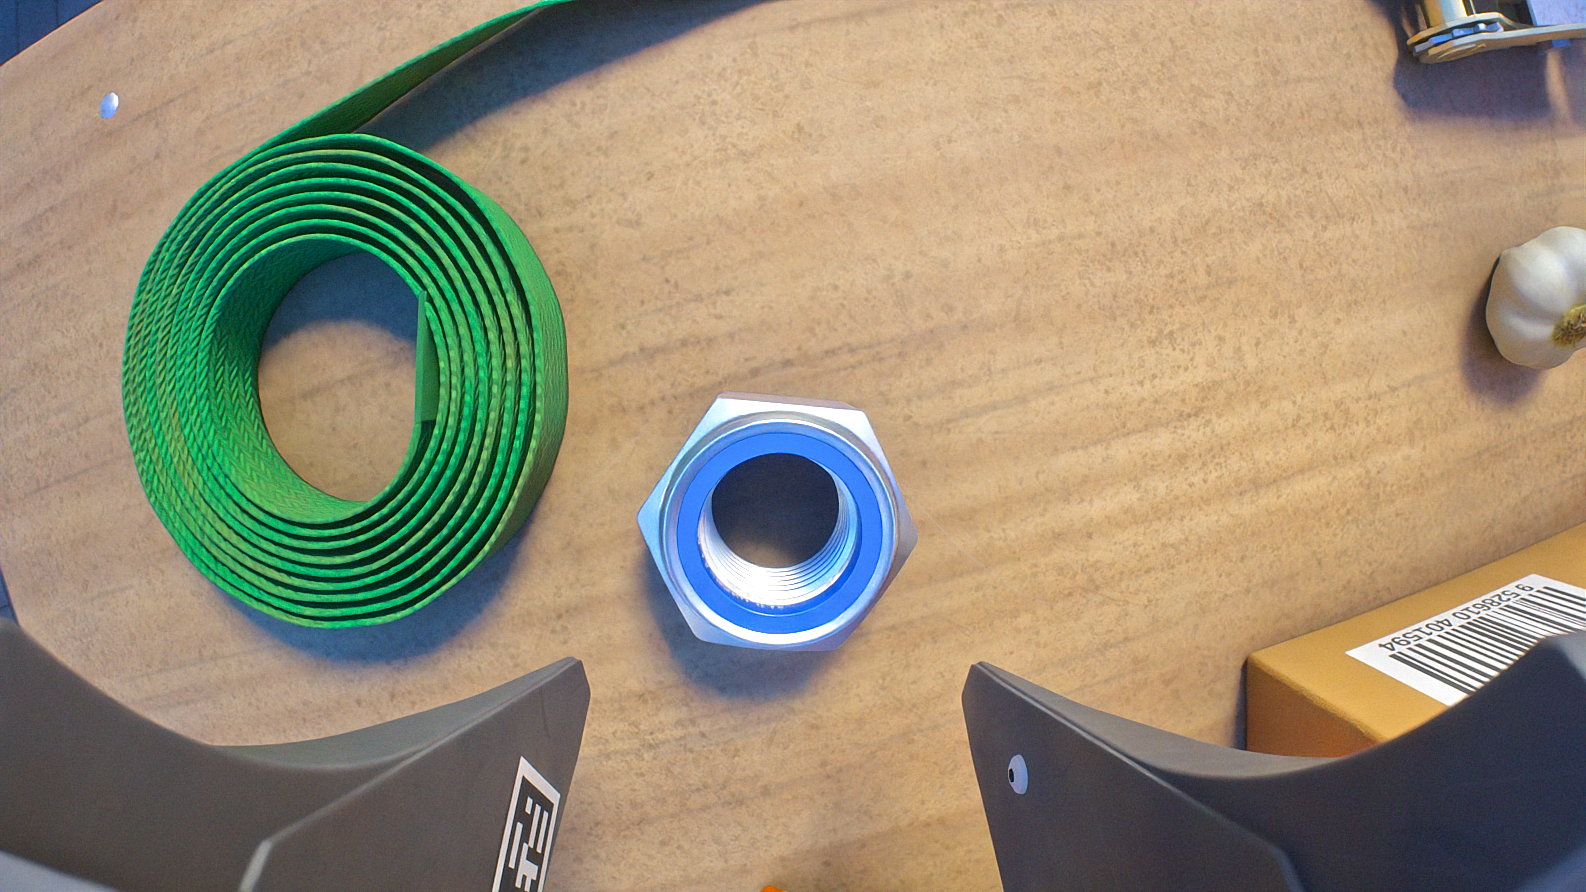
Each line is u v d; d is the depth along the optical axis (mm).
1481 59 182
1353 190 186
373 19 172
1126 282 188
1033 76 180
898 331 187
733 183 181
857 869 206
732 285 184
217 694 193
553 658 195
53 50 166
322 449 185
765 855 204
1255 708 197
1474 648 160
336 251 172
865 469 153
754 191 182
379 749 71
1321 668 179
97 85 168
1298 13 179
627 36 175
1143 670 201
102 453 183
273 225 157
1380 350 192
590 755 198
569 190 180
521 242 171
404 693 195
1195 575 198
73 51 166
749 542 192
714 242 183
